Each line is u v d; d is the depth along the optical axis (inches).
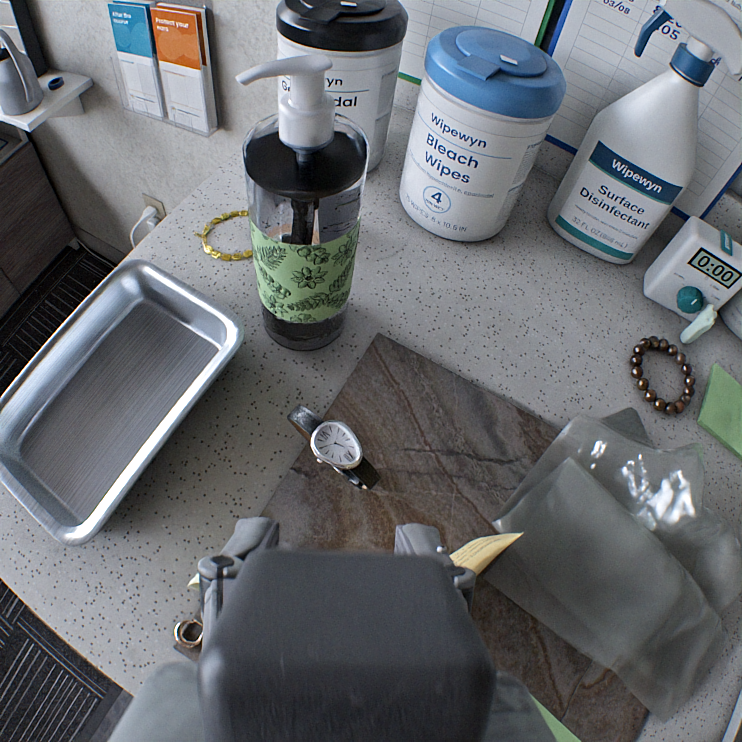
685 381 15.03
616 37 13.05
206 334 14.45
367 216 17.37
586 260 17.47
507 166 13.83
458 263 16.70
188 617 10.79
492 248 17.20
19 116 28.20
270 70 7.32
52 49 29.57
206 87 25.90
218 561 4.31
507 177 14.29
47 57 30.69
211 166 33.06
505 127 12.44
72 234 56.28
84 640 10.07
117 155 38.01
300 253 10.48
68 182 47.58
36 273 53.32
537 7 13.77
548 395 14.58
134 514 11.89
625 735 9.47
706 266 14.13
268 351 14.52
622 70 13.94
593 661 10.64
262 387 13.96
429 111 13.44
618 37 13.01
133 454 12.59
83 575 10.90
